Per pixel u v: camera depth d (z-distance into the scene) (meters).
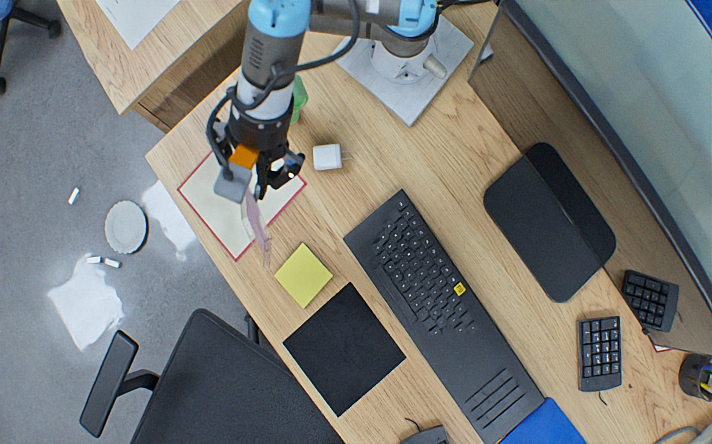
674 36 0.822
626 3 0.884
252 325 1.790
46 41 1.939
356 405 1.139
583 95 0.746
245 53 0.657
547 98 0.819
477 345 1.130
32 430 1.842
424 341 1.136
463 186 1.166
